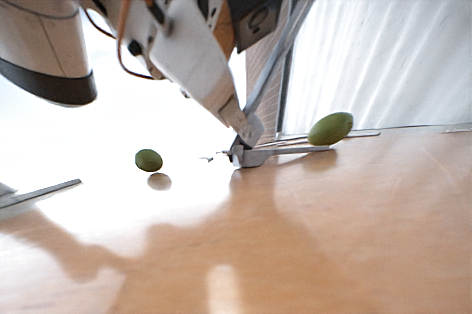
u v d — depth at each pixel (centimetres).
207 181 21.0
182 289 6.0
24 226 16.3
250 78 176.8
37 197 35.0
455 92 31.6
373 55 44.8
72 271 8.1
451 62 32.5
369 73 47.1
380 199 9.5
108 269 7.7
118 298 6.1
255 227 9.0
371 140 28.9
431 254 5.6
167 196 17.7
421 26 35.0
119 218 13.9
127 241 9.9
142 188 23.8
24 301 6.7
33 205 27.4
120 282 6.8
